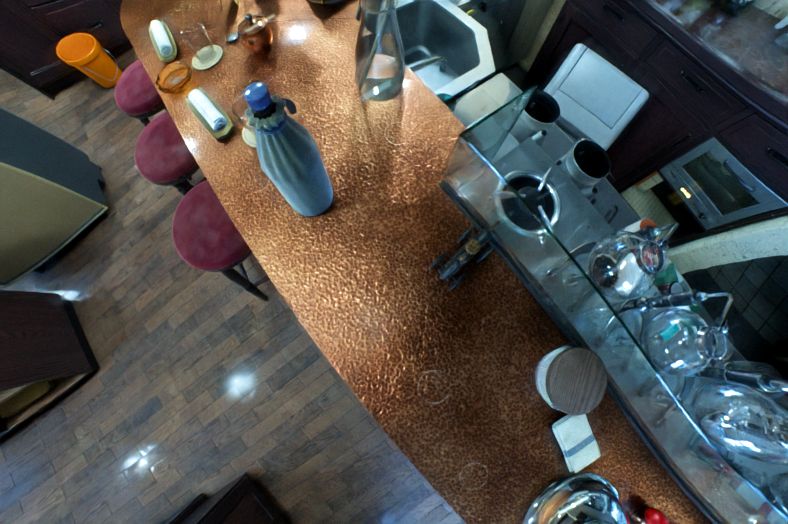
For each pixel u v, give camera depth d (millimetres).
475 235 561
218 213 949
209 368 1484
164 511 1293
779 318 1625
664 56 999
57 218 1368
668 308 596
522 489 498
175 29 727
